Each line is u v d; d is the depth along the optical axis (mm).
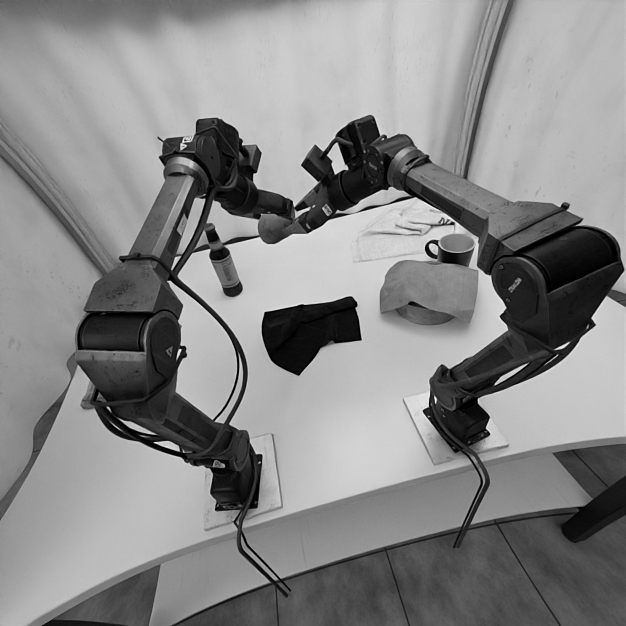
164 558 623
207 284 1144
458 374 539
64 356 980
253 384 830
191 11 910
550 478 1146
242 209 607
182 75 965
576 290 340
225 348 928
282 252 1212
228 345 934
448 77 1113
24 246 956
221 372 872
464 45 1073
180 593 1085
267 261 1187
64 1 889
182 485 689
